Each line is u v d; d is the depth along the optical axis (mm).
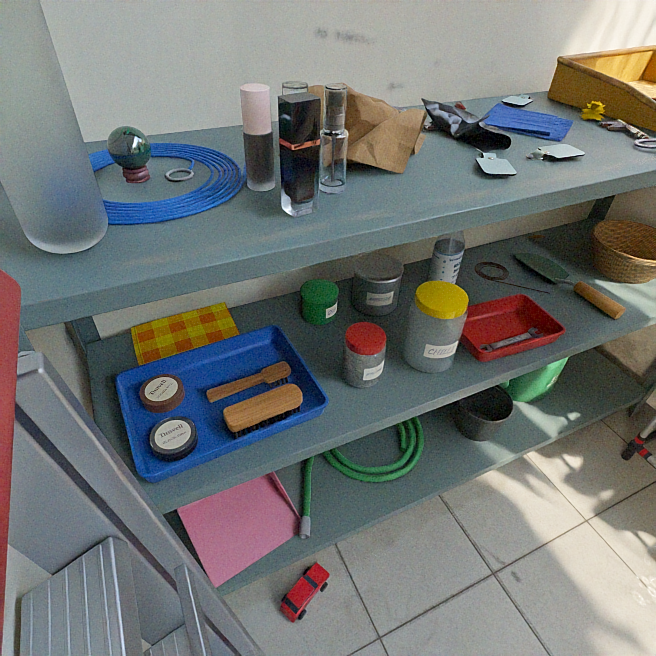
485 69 915
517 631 951
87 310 412
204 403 775
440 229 543
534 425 1234
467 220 553
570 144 728
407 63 837
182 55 679
